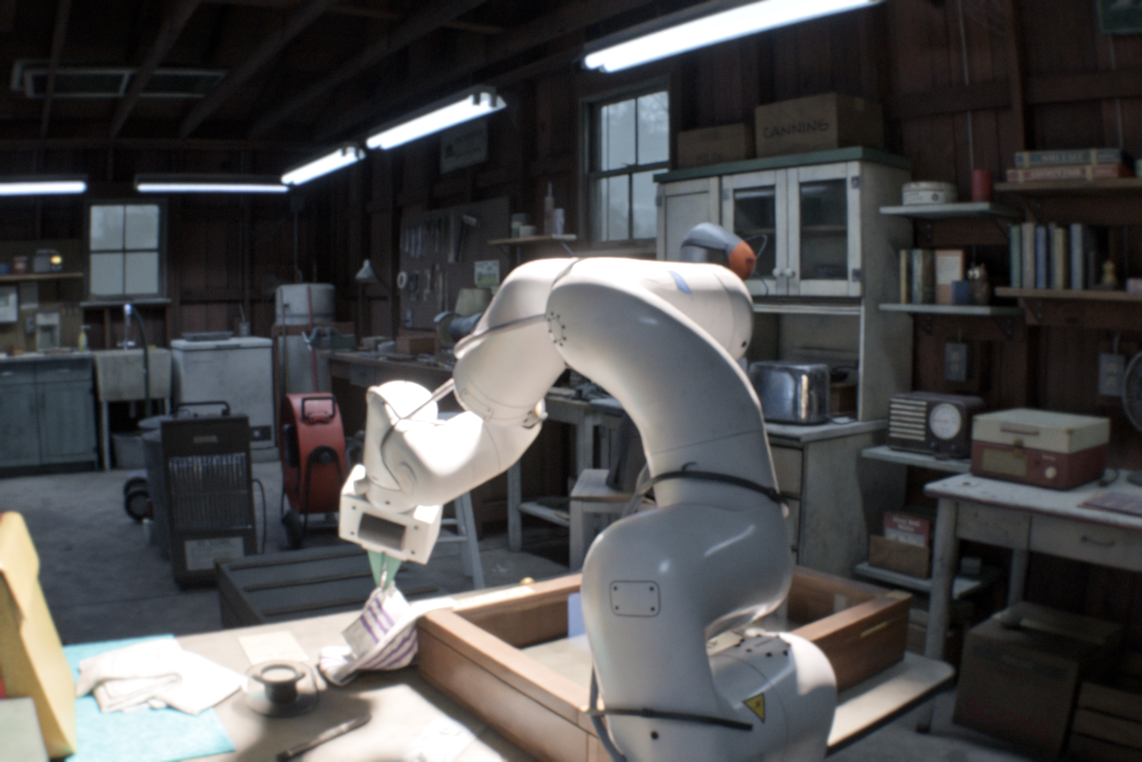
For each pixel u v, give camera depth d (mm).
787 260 3087
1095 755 1964
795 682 562
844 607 1256
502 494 4701
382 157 6862
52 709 803
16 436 5539
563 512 4139
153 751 874
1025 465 2205
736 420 587
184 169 6720
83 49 5261
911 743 2277
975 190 2602
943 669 1141
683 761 501
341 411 6112
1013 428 2238
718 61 3847
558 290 635
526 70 4958
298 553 2508
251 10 5498
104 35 5201
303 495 4338
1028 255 2433
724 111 3845
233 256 7052
